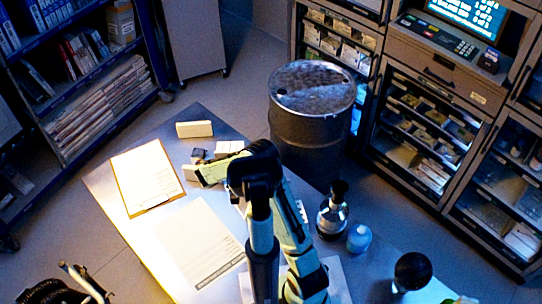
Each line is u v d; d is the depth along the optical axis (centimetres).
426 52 153.9
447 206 193.1
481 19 135.5
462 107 153.4
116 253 206.1
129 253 206.1
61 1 177.0
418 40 145.8
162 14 259.7
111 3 224.2
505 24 128.3
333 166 210.1
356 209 221.6
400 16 155.3
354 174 239.5
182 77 296.3
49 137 224.3
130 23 228.1
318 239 116.3
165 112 286.0
